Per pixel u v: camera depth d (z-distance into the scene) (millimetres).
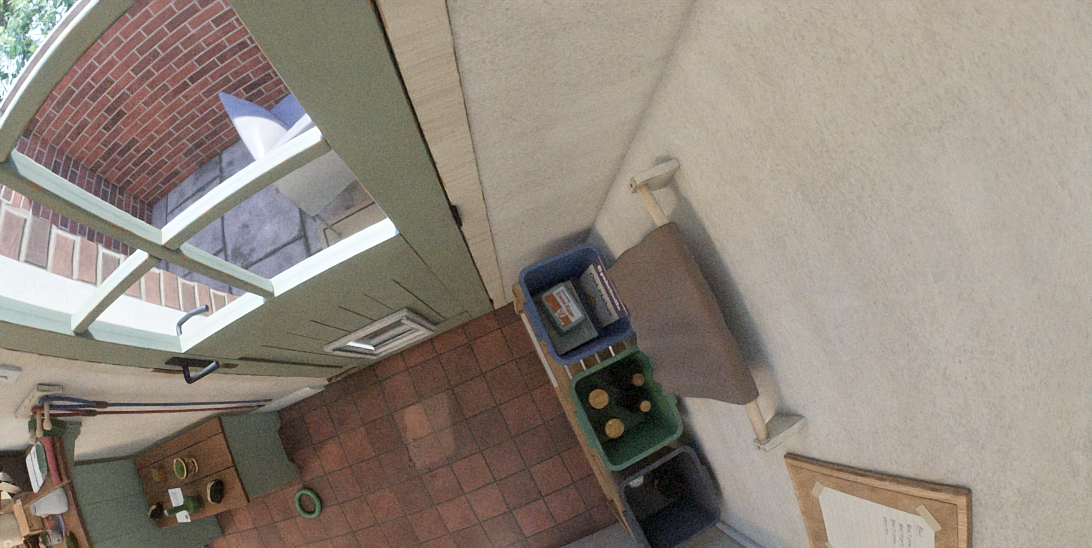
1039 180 89
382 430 1534
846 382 388
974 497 179
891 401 312
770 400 587
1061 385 85
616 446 1094
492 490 1502
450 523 1454
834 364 405
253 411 1365
